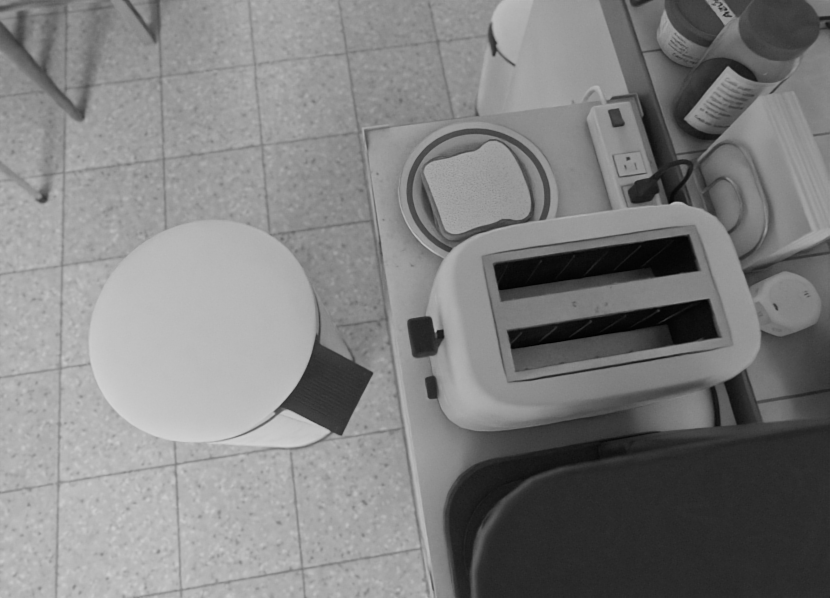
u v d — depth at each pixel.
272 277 0.850
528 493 0.293
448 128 0.678
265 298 0.839
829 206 0.508
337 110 1.734
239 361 0.811
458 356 0.435
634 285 0.443
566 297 0.439
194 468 1.430
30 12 1.824
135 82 1.754
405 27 1.826
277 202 1.643
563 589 0.279
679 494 0.293
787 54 0.528
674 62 0.703
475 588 0.282
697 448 0.301
